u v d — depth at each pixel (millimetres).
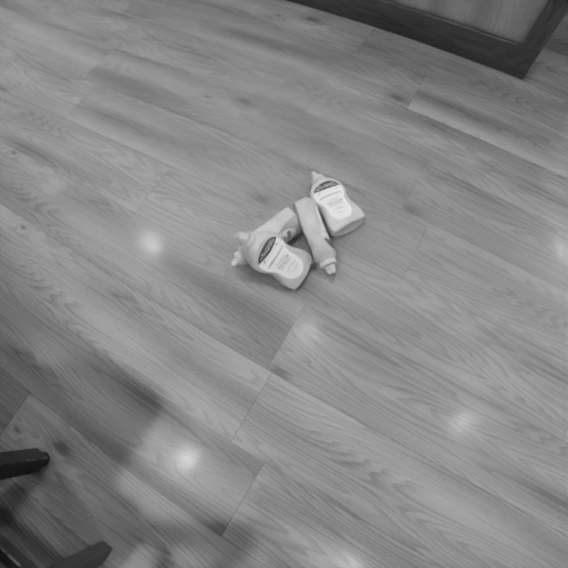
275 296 886
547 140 1015
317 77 1136
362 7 1177
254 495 737
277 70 1156
